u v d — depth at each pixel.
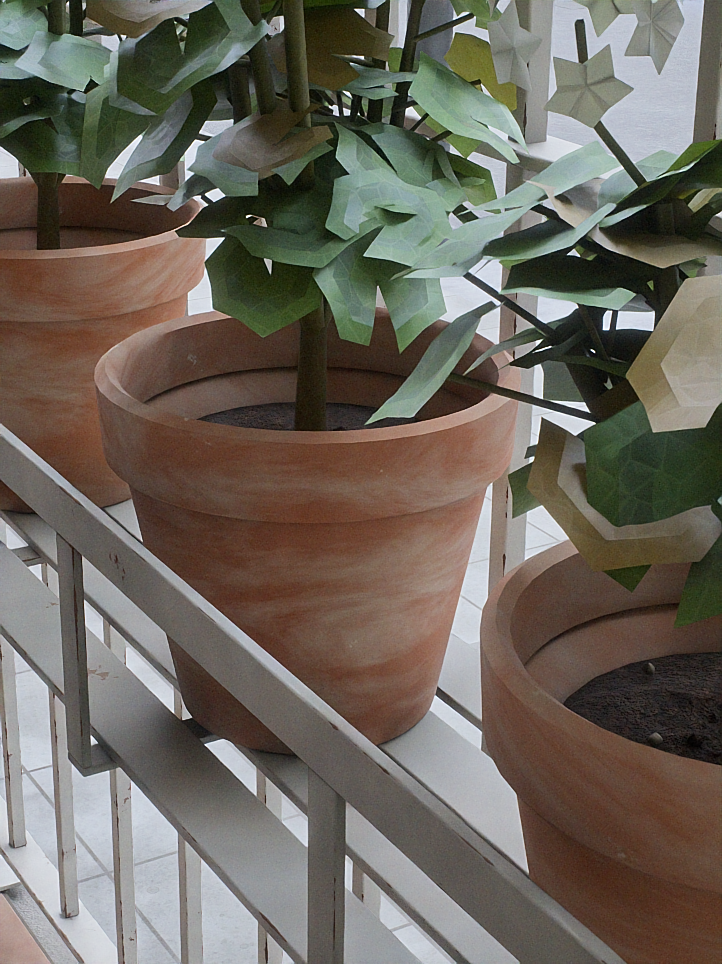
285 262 0.584
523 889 0.425
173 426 0.618
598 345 0.456
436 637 0.684
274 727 0.526
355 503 0.617
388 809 0.474
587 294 0.433
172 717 0.708
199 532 0.640
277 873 0.612
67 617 0.665
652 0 0.408
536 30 0.712
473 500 0.662
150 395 0.710
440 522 0.648
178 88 0.553
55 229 0.884
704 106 0.630
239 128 0.595
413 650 0.674
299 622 0.648
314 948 0.530
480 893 0.441
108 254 0.821
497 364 0.683
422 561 0.651
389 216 0.603
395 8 0.806
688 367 0.408
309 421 0.680
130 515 0.889
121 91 0.566
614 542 0.426
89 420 0.866
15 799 1.515
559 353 0.465
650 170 0.465
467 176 0.667
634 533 0.426
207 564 0.646
